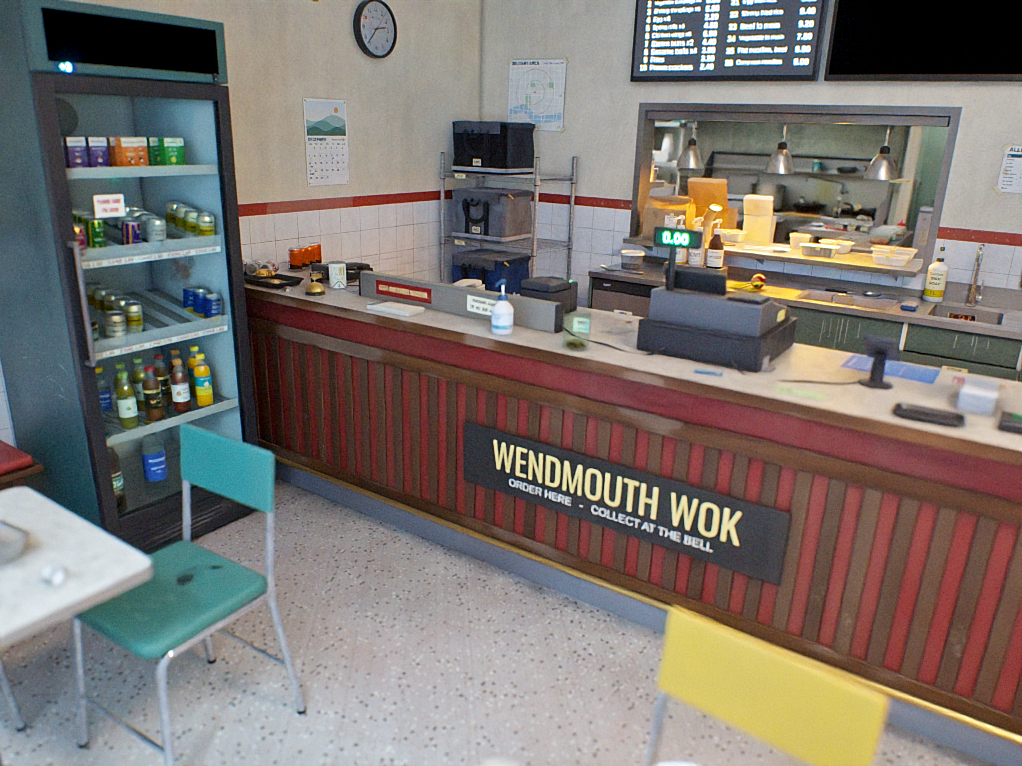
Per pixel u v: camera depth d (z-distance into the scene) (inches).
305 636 99.79
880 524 81.52
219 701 87.89
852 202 364.67
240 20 136.37
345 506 134.55
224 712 86.25
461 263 192.22
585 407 98.79
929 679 82.60
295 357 130.56
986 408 78.83
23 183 96.13
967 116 139.00
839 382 87.96
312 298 123.30
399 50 170.30
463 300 114.04
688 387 87.95
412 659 96.15
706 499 91.72
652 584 99.98
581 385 98.86
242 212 145.14
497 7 188.16
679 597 97.86
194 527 119.77
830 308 140.76
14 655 94.01
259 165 146.12
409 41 172.28
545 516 107.80
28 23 86.28
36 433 112.85
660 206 173.60
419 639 99.99
